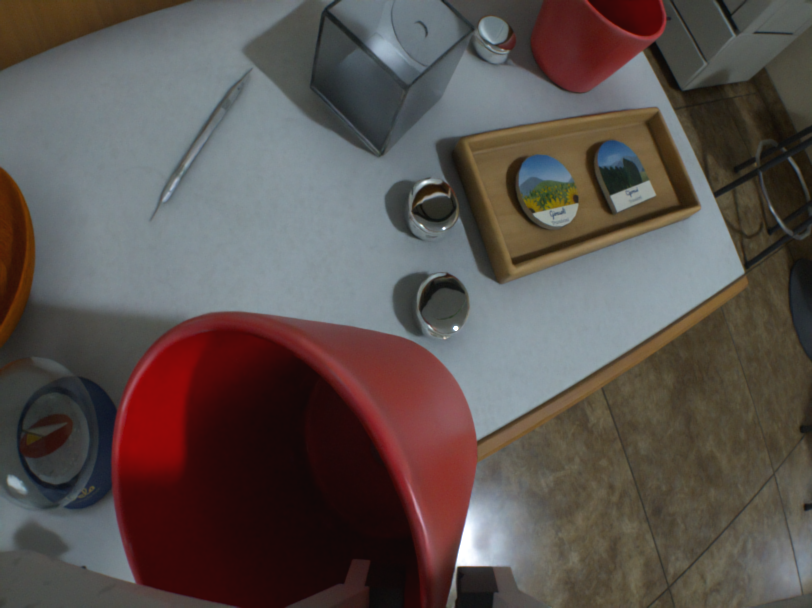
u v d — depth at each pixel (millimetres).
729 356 1586
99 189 310
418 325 348
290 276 337
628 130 459
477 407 354
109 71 330
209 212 331
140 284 306
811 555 1528
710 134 1843
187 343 125
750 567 1423
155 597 81
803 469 1601
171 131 335
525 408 364
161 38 349
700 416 1487
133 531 139
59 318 284
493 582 121
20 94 304
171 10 357
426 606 101
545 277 395
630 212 433
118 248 306
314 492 211
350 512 210
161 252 315
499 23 422
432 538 102
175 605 80
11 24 275
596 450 1347
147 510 144
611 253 421
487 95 422
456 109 409
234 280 326
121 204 313
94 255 300
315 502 209
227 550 167
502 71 435
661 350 1494
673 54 1750
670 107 498
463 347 361
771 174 1938
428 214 355
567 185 405
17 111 301
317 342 110
